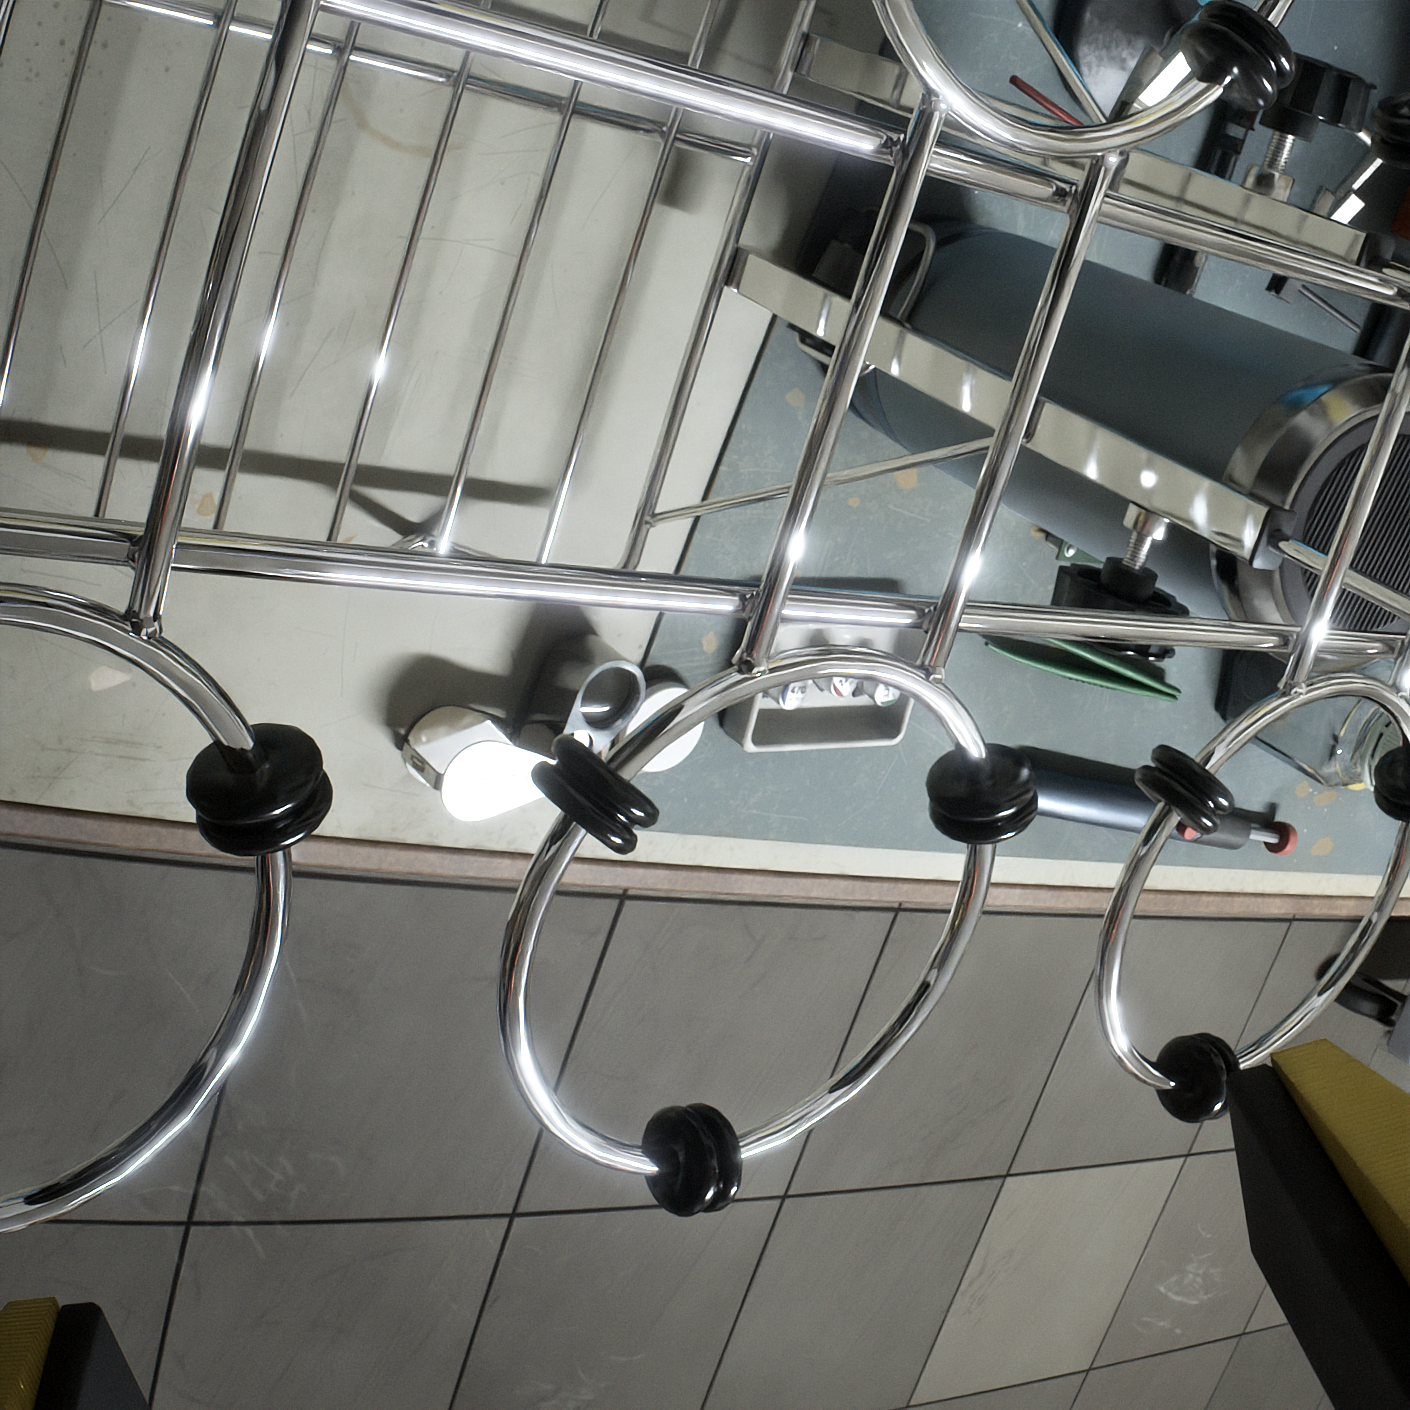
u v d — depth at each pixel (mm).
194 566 234
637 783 714
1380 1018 2613
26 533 217
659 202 644
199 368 222
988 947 2154
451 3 236
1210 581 533
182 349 544
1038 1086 2302
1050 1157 2368
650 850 731
